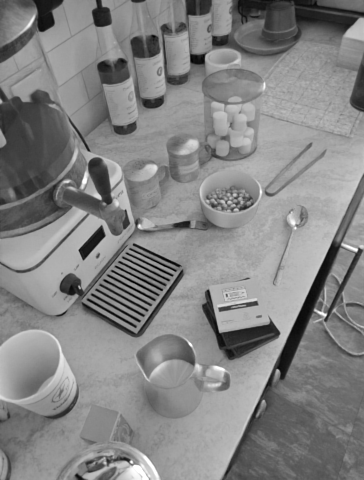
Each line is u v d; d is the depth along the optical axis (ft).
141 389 1.900
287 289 2.193
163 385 1.895
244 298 1.971
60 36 2.617
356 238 6.086
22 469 1.717
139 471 1.258
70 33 2.679
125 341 2.061
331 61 3.669
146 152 3.029
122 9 3.021
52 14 2.392
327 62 3.662
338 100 3.270
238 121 2.678
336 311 5.338
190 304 2.173
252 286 2.012
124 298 2.210
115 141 3.141
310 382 4.772
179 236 2.483
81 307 2.207
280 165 2.837
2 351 1.622
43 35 2.501
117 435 1.521
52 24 2.424
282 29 3.732
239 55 3.561
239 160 2.900
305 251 2.347
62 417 1.840
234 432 1.754
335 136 3.001
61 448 1.759
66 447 1.760
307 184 2.698
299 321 3.495
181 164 2.645
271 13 3.680
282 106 3.269
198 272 2.303
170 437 1.758
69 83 2.840
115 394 1.893
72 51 2.753
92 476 1.227
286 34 3.753
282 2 3.733
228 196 2.492
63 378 1.619
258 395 1.848
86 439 1.465
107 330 2.107
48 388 1.521
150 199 2.591
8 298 2.276
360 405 4.572
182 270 2.241
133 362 1.987
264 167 2.834
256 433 4.459
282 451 4.329
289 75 3.564
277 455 4.308
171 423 1.795
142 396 1.879
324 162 2.826
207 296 2.050
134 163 2.489
